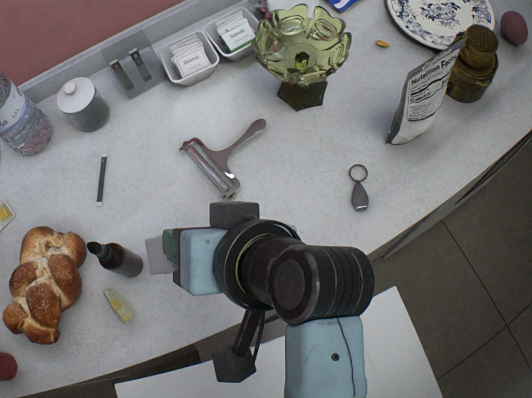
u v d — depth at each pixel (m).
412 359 0.404
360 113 0.671
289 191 0.632
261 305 0.259
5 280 0.668
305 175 0.639
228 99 0.768
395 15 0.744
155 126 0.779
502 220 1.140
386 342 0.431
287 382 0.172
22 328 0.563
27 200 0.760
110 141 0.787
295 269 0.196
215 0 0.875
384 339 0.434
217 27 0.827
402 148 0.610
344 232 0.566
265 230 0.273
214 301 0.562
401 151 0.608
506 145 0.544
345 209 0.586
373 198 0.581
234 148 0.690
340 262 0.193
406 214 0.548
